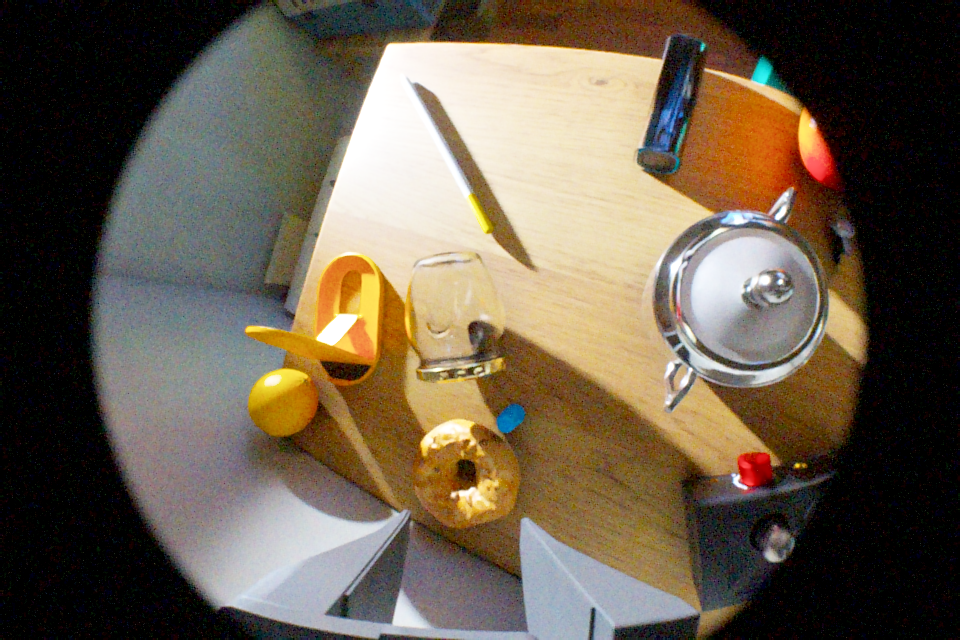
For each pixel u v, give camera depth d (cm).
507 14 115.0
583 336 25.4
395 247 31.2
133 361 36.5
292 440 34.4
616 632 5.6
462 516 24.9
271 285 112.4
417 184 30.8
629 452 23.9
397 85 32.2
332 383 32.9
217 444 29.5
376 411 31.0
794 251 14.2
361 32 85.1
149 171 67.4
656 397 23.5
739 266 14.6
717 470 21.8
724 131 22.5
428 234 30.1
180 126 70.1
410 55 32.0
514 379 27.0
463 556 27.2
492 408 27.4
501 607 22.8
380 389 31.0
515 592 24.7
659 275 17.0
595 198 25.5
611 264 25.0
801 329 13.9
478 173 28.8
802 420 20.1
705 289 15.3
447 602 21.9
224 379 42.7
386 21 78.1
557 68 26.9
